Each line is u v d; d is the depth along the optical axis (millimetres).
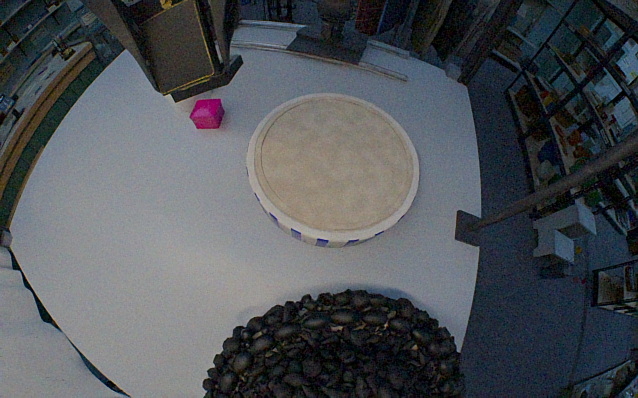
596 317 892
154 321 277
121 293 286
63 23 891
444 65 1966
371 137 341
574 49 1320
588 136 2038
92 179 363
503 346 954
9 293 165
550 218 1100
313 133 338
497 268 1164
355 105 366
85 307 264
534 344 924
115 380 220
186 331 277
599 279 973
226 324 287
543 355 871
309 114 353
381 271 326
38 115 502
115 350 245
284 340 207
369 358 174
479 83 1921
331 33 458
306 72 484
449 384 178
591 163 106
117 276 296
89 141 403
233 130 411
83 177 364
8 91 635
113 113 437
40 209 325
